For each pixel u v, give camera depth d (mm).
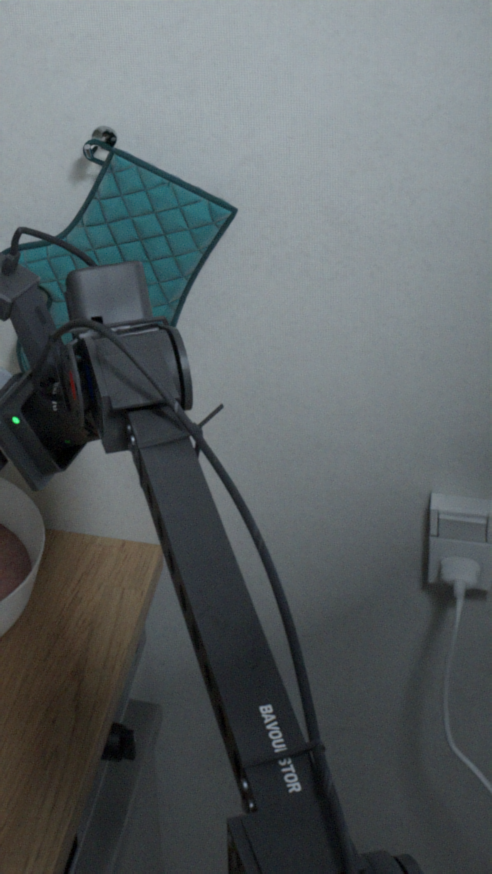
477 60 1121
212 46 1187
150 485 823
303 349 1287
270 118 1199
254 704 678
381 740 1462
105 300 994
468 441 1275
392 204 1198
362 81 1159
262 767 648
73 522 1465
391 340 1255
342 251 1232
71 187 1290
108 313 991
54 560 1432
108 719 1254
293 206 1228
